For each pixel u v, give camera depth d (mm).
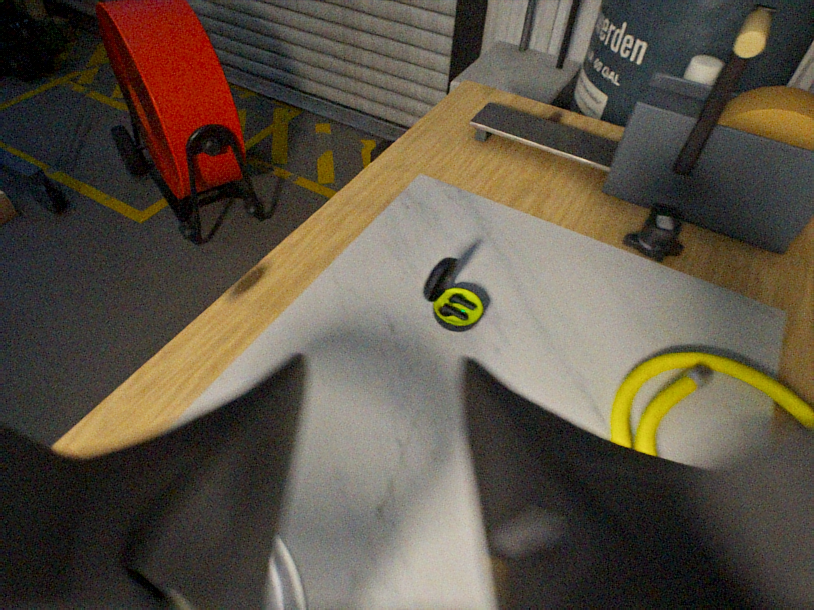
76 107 2627
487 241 740
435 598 445
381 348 613
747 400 584
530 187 827
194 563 70
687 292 689
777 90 684
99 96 2701
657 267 717
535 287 685
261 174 2317
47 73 2839
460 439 541
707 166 717
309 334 623
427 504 497
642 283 696
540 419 94
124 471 52
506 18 1987
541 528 78
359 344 616
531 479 84
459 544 474
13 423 1508
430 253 720
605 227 770
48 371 1625
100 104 2653
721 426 561
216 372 585
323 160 2401
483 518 120
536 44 1990
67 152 2376
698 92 759
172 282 1883
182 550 66
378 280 684
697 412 572
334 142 2501
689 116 690
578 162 876
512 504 95
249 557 97
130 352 1681
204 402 559
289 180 2295
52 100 2662
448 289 648
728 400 583
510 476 96
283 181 2290
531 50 1936
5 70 2782
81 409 1544
